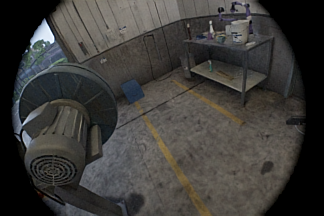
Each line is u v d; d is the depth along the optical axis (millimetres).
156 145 1895
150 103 2799
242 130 1630
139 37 2971
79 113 695
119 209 1292
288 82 1601
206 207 1136
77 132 567
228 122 1800
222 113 1960
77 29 2386
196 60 3496
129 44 2961
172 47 3419
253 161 1300
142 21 2817
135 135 2191
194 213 1128
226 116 1891
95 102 764
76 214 1404
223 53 2524
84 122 701
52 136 443
